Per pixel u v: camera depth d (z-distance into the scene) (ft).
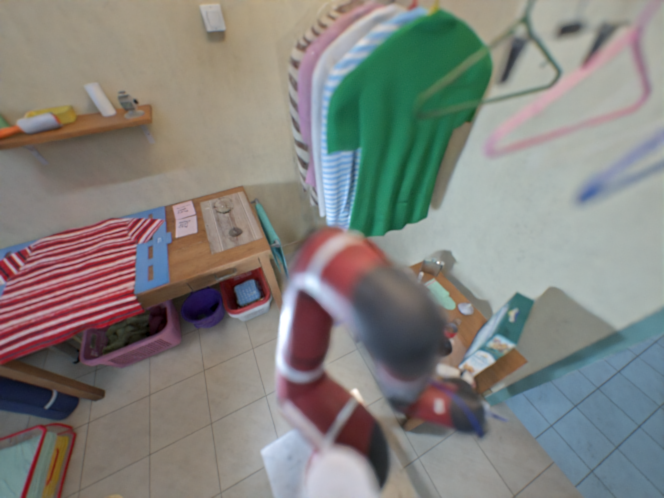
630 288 2.169
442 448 4.044
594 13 1.816
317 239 1.111
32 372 3.561
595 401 4.434
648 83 1.423
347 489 0.894
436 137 2.713
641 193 1.916
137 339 4.848
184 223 4.220
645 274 2.053
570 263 2.521
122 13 2.902
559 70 1.823
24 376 3.490
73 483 3.854
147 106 3.463
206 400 4.569
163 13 3.037
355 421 1.660
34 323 2.955
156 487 3.805
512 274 3.155
